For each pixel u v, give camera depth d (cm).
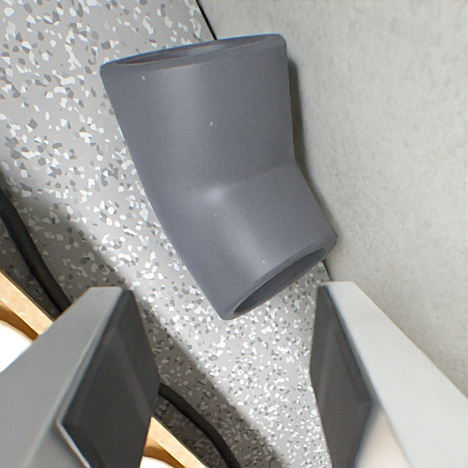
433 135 10.8
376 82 11.2
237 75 10.1
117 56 14.5
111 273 16.8
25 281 15.6
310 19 11.7
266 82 10.7
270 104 11.2
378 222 15.4
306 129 15.4
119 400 5.1
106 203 15.9
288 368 21.9
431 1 8.6
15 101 13.8
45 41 13.6
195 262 13.7
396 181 13.1
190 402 20.2
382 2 9.6
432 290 15.3
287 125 12.3
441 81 9.6
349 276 20.4
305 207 12.9
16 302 11.8
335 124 13.8
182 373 19.5
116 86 10.4
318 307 6.3
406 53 9.9
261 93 10.7
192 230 12.9
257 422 22.2
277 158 12.4
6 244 15.0
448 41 8.9
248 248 12.5
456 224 12.1
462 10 8.2
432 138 10.9
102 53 14.3
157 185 12.4
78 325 5.1
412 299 16.9
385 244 15.9
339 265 20.6
